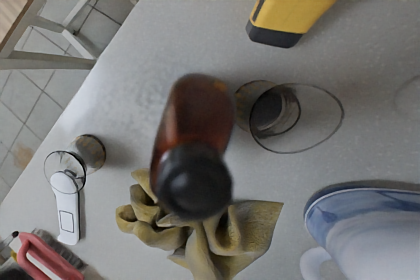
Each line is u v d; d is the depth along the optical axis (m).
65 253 0.425
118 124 0.306
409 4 0.152
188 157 0.078
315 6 0.138
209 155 0.075
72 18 1.048
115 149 0.317
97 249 0.380
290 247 0.220
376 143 0.171
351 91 0.170
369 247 0.135
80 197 0.370
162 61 0.256
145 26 0.255
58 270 0.398
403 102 0.161
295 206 0.209
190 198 0.078
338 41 0.167
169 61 0.252
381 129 0.168
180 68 0.247
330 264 0.206
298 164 0.200
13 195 0.460
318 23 0.170
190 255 0.247
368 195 0.159
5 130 1.669
